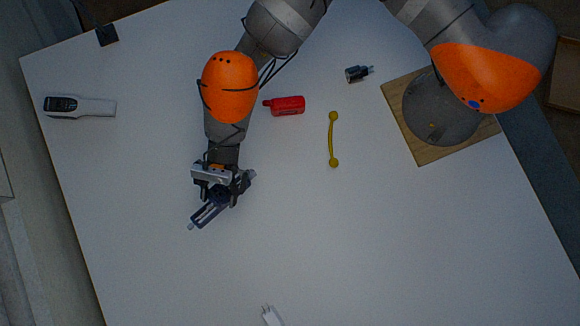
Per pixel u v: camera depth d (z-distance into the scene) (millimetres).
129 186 1166
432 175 1169
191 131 1191
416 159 1160
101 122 1196
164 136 1189
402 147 1182
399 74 1218
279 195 1161
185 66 1223
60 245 1128
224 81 814
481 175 1168
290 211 1154
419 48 1231
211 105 845
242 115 865
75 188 1166
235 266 1130
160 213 1154
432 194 1160
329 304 1113
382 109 1200
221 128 866
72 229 1222
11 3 1415
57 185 1238
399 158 1177
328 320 1106
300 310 1111
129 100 1207
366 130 1190
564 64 2063
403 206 1155
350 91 1210
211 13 1251
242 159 1178
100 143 1186
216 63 809
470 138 1169
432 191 1162
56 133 1191
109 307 1113
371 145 1183
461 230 1144
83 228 1147
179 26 1244
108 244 1140
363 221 1149
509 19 761
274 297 1116
